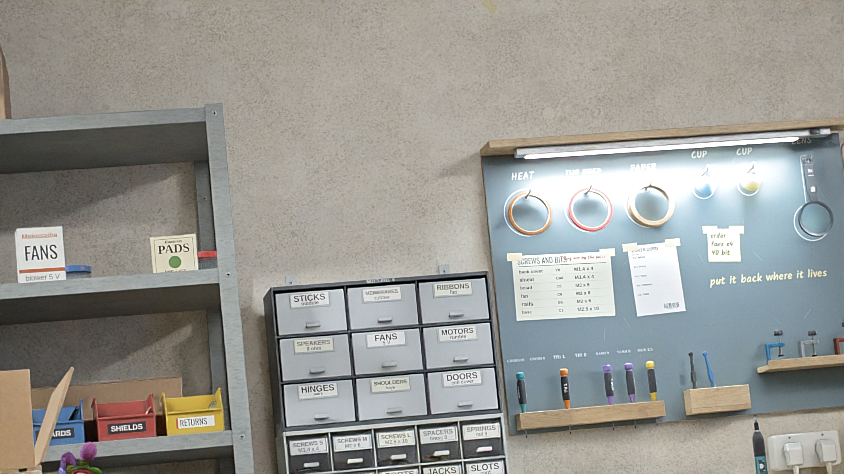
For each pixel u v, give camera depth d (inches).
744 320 180.79
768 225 182.46
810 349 181.30
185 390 173.21
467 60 181.32
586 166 180.75
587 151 178.25
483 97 181.03
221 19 178.53
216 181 159.72
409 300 170.70
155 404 165.88
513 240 178.74
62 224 173.77
